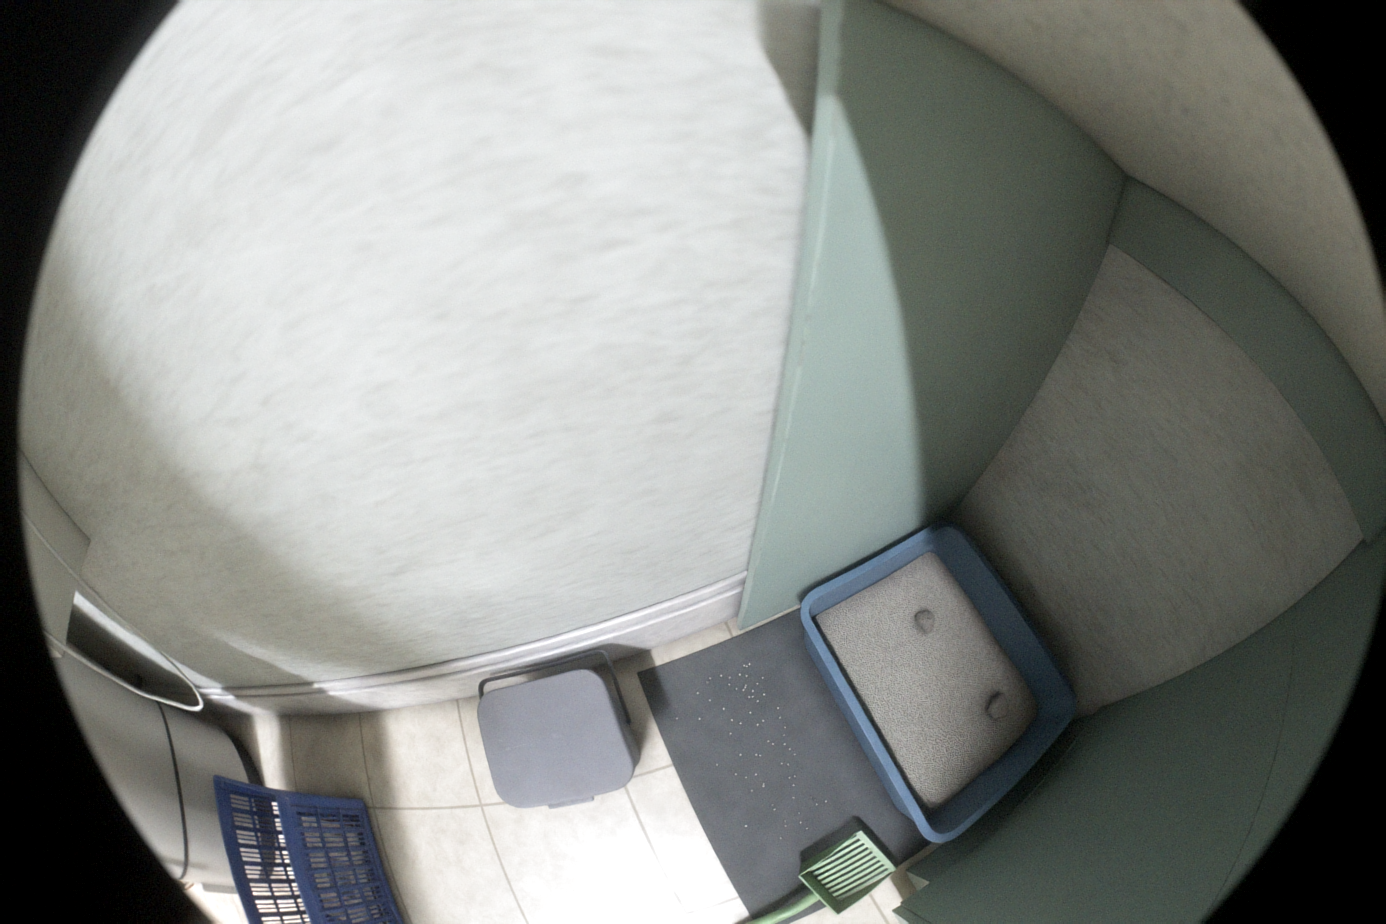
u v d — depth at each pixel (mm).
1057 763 369
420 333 183
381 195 122
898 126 153
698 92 151
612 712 453
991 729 481
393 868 270
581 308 220
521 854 382
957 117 154
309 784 326
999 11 61
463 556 328
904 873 348
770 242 236
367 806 356
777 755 550
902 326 273
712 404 323
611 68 128
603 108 143
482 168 140
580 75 125
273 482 178
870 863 359
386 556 283
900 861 368
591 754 408
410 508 262
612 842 428
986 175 192
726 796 498
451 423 232
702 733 583
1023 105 150
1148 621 343
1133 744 231
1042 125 165
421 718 538
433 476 253
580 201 175
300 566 237
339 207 113
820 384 282
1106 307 370
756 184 203
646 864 401
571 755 403
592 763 399
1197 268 189
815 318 235
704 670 668
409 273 157
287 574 233
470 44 91
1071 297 370
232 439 139
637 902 341
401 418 211
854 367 284
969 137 166
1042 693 486
